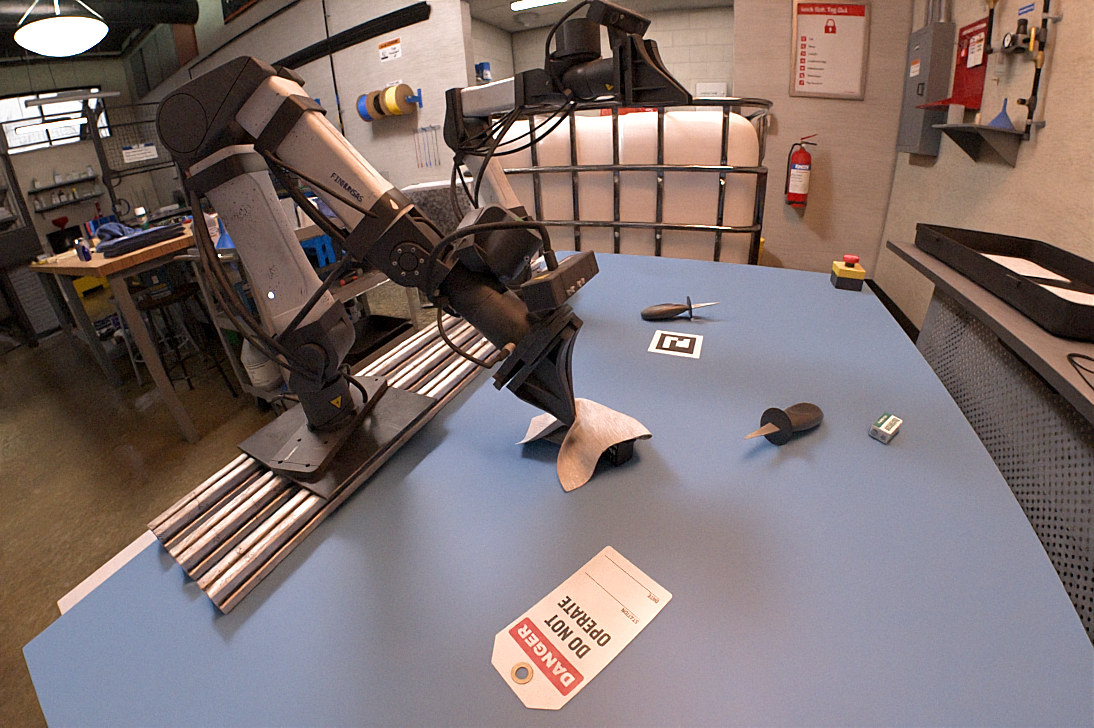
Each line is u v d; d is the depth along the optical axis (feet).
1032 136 3.254
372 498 1.392
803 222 8.924
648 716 0.739
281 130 1.021
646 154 4.443
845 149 7.790
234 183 1.074
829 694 0.705
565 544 1.193
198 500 1.235
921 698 0.636
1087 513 1.334
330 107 12.676
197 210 1.021
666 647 0.880
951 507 1.081
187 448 5.110
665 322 2.568
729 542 1.136
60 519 3.686
